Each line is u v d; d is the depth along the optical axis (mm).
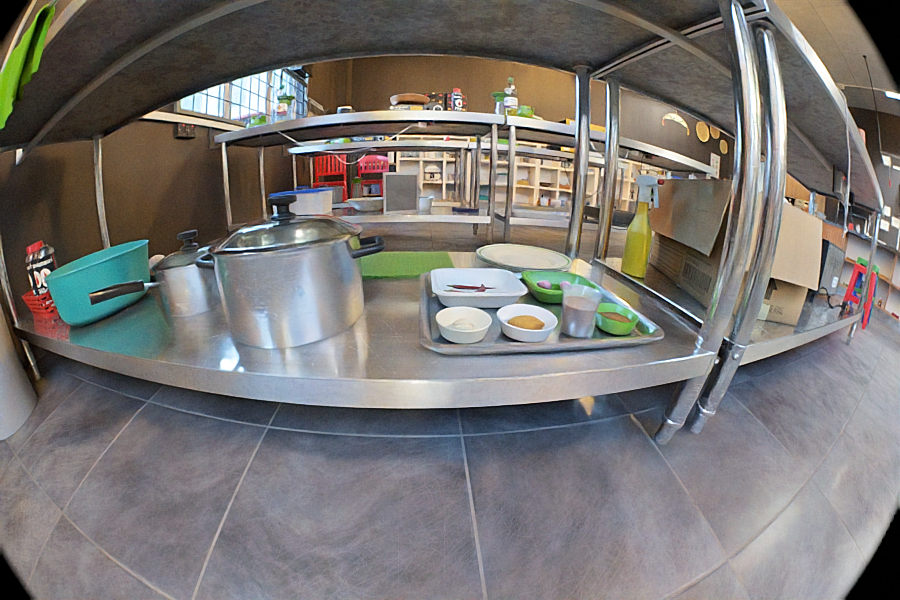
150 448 325
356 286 391
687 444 379
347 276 364
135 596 93
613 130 649
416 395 296
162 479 282
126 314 381
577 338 365
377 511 324
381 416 498
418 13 428
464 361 322
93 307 315
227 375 280
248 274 287
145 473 276
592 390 310
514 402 307
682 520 251
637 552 231
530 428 471
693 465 334
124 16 135
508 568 248
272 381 284
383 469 392
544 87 4472
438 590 225
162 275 356
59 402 300
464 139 4686
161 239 1178
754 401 427
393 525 306
